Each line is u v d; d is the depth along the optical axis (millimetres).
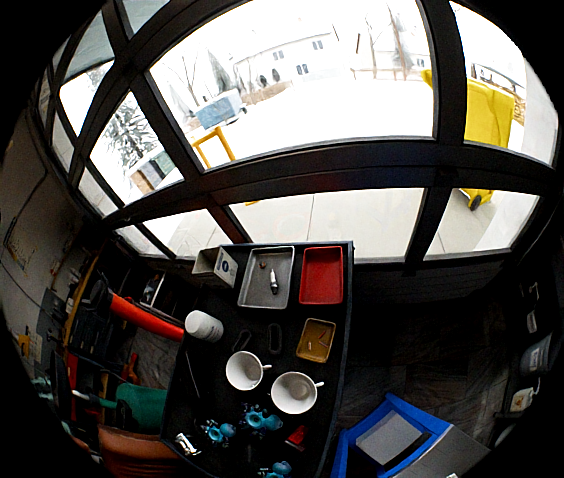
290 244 576
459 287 756
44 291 602
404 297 944
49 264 747
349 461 451
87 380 763
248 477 149
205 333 399
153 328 687
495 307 675
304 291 471
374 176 411
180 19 135
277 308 442
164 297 1454
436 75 177
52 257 806
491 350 513
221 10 140
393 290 886
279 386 299
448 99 199
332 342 373
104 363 1056
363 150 365
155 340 1410
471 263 569
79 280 1106
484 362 497
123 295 1677
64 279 956
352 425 650
